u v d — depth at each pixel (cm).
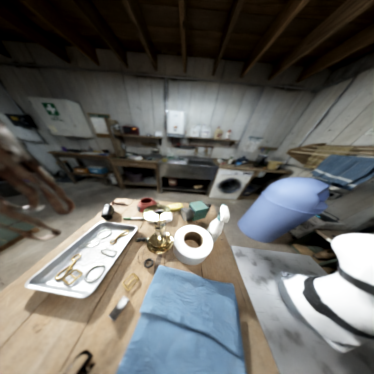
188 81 144.2
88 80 147.2
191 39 107.9
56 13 90.8
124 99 159.6
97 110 170.0
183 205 73.9
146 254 41.0
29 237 17.7
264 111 162.7
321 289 27.2
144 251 42.1
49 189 200.2
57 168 249.1
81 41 112.6
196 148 197.0
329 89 133.9
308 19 84.0
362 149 94.8
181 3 68.3
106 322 25.5
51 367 20.2
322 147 122.3
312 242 114.7
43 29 109.5
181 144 198.3
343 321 23.4
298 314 30.4
